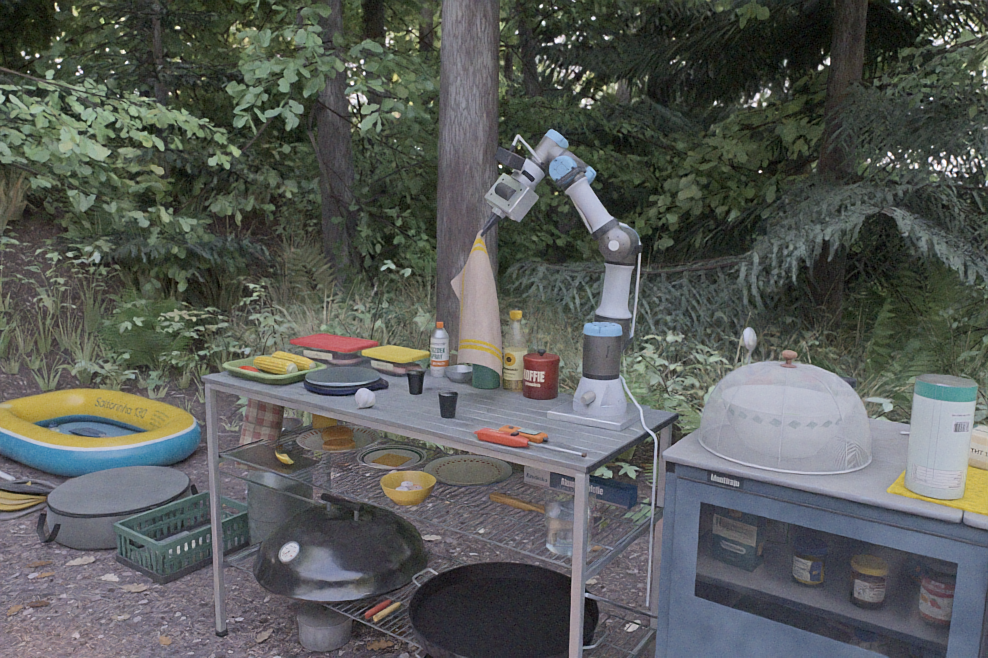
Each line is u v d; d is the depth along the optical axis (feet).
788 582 4.718
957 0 17.714
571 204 22.540
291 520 7.527
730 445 5.264
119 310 17.650
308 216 25.550
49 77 18.290
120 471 10.758
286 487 8.796
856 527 4.455
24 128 17.097
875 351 14.483
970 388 4.208
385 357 7.354
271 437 7.918
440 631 6.395
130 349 17.452
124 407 13.882
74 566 9.002
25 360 16.946
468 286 6.423
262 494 8.780
